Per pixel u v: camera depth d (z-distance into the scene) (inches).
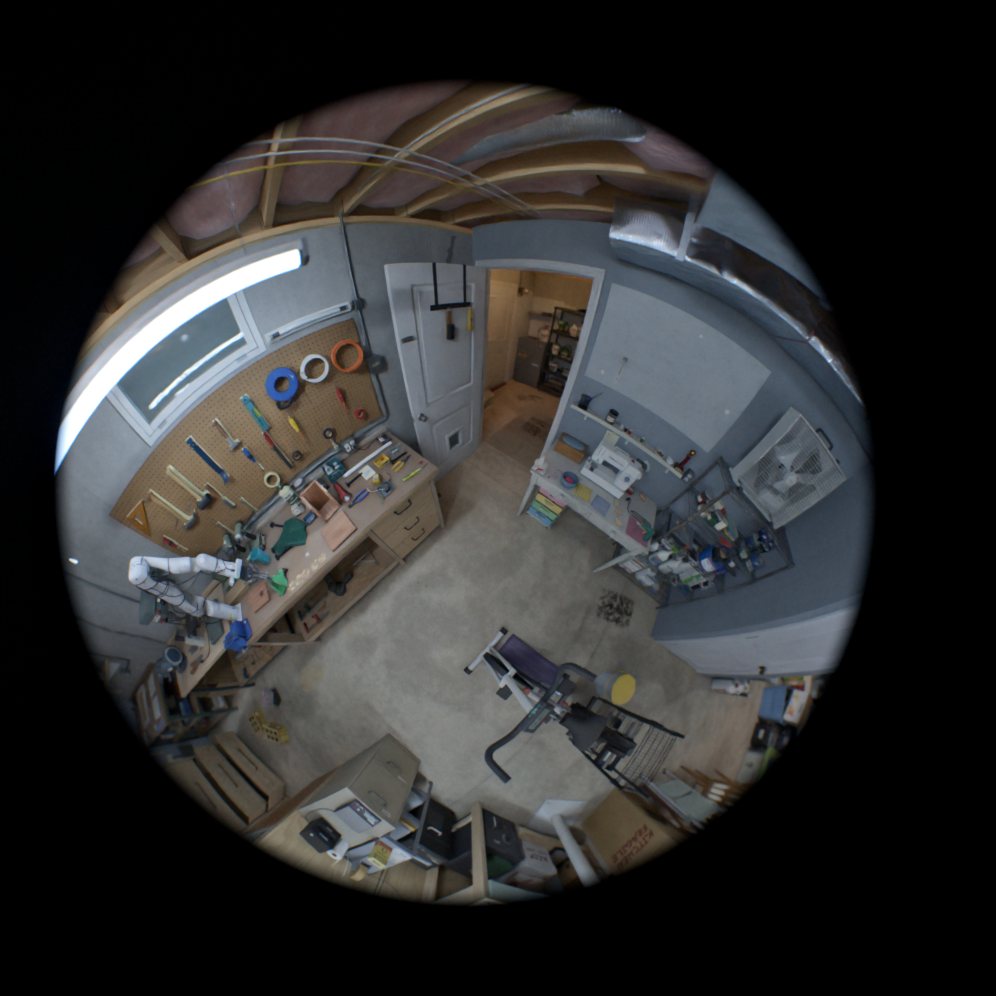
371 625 55.33
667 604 48.56
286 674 38.61
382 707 38.63
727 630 18.00
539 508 71.71
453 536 75.50
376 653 49.79
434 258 30.80
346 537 37.22
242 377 19.66
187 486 16.45
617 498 49.79
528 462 97.36
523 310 107.74
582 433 56.73
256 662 33.35
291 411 32.16
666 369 26.86
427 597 62.16
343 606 50.55
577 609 57.47
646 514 46.18
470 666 47.28
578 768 21.34
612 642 48.41
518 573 66.71
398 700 40.79
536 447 103.97
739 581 21.75
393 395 53.13
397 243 22.85
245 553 30.80
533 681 34.59
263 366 22.03
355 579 56.05
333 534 37.46
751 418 14.85
